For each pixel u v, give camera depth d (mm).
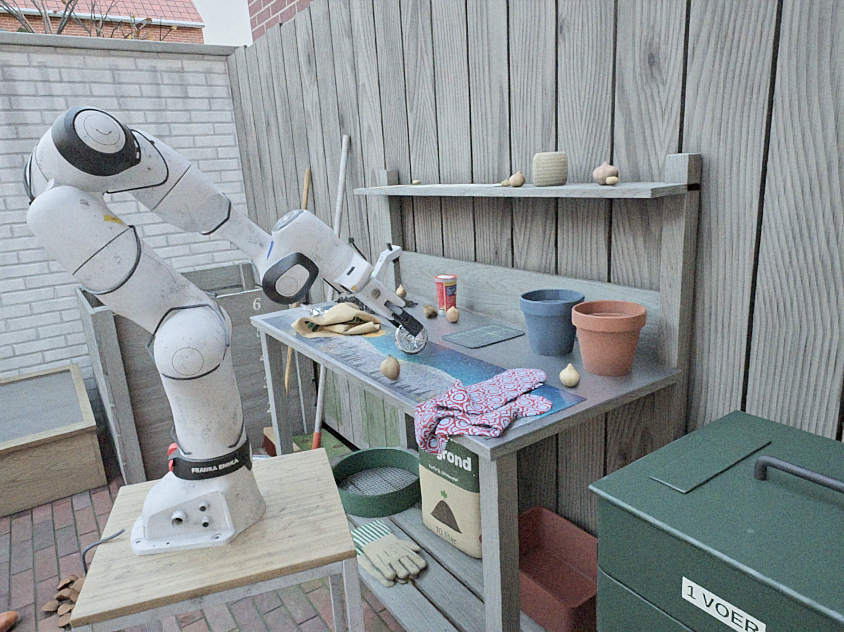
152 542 970
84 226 843
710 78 1038
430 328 1536
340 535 969
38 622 1793
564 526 1486
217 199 1037
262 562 915
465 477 1491
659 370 1143
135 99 2907
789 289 998
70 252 843
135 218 3000
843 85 881
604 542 853
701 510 779
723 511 774
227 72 3124
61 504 2437
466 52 1549
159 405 2519
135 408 2466
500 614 983
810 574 654
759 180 1004
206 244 3220
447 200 1742
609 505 830
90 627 836
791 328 1007
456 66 1592
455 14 1555
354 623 964
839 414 975
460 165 1659
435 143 1736
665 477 854
